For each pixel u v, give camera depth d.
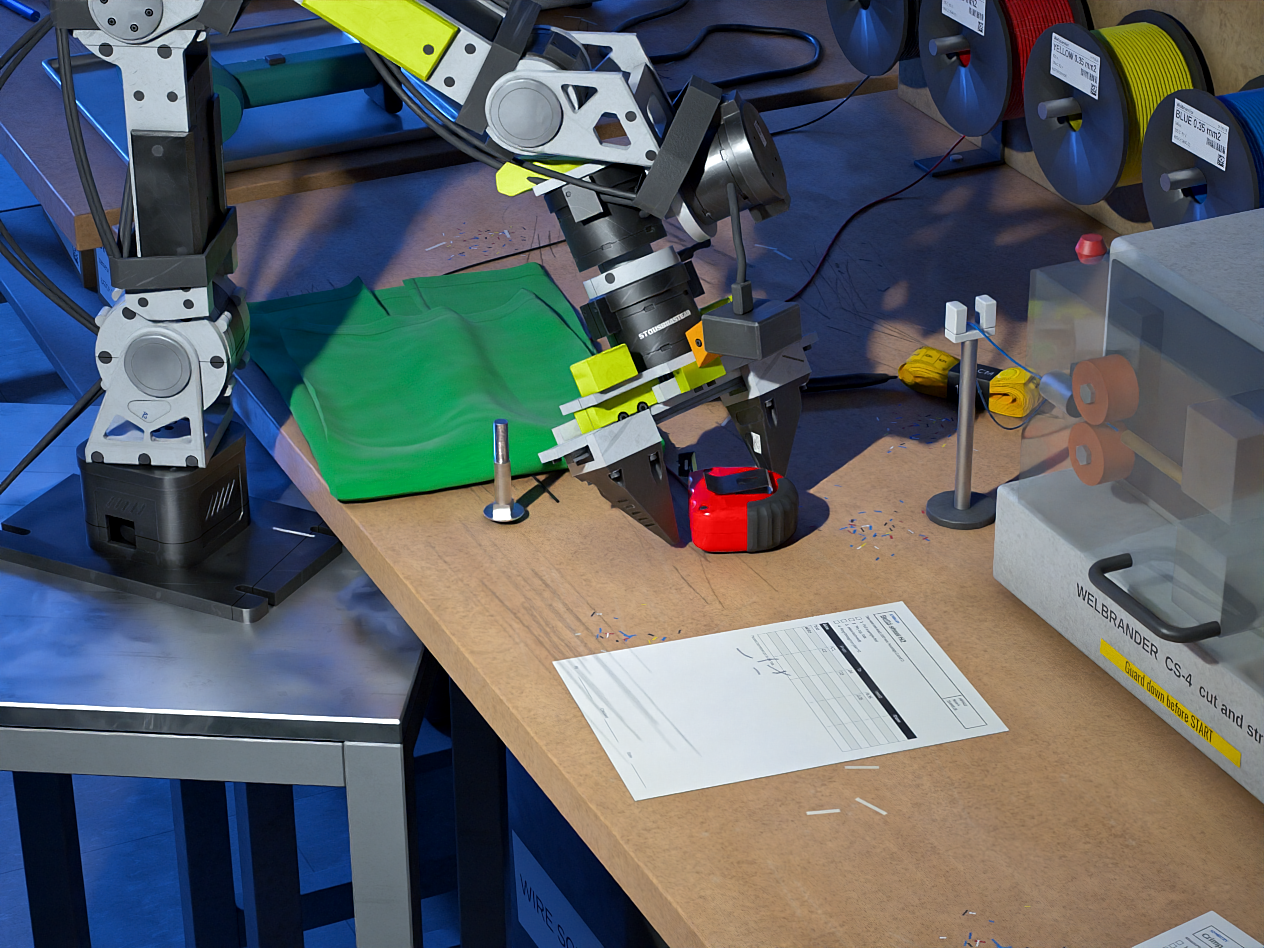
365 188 2.299
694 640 1.679
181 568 1.865
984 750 1.574
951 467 1.868
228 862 2.598
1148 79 2.039
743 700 1.621
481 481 1.847
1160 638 1.566
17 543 1.897
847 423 1.925
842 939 1.426
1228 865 1.477
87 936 2.304
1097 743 1.579
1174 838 1.499
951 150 2.272
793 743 1.581
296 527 1.913
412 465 1.841
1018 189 2.285
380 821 1.754
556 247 2.191
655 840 1.502
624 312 1.755
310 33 2.623
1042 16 2.163
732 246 2.190
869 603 1.716
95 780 3.117
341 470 1.843
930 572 1.748
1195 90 1.936
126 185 1.793
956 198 2.270
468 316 2.065
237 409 2.010
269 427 1.946
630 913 2.162
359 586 1.864
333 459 1.854
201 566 1.868
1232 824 1.510
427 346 1.988
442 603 1.720
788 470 1.866
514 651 1.671
